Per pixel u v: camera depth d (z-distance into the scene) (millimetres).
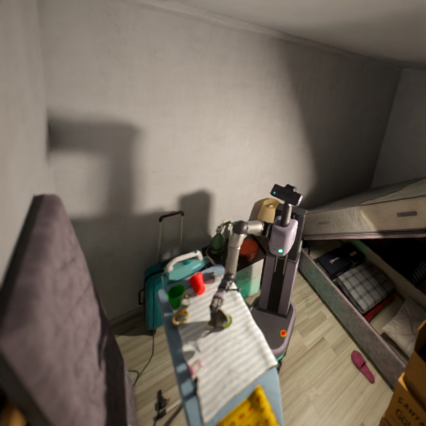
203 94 1844
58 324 772
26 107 975
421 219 1676
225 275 1400
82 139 1463
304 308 2370
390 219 1859
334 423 1644
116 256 1789
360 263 2983
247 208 2467
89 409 833
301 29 1598
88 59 1374
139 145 1669
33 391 646
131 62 1504
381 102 3501
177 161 1869
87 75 1392
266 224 1681
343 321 2239
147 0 1439
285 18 1285
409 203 1744
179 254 2122
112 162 1597
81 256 1150
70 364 773
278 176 2614
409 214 1730
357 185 3772
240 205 2397
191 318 1314
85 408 803
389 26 964
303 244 3073
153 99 1641
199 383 1070
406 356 2003
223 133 2047
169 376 1708
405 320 2171
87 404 827
